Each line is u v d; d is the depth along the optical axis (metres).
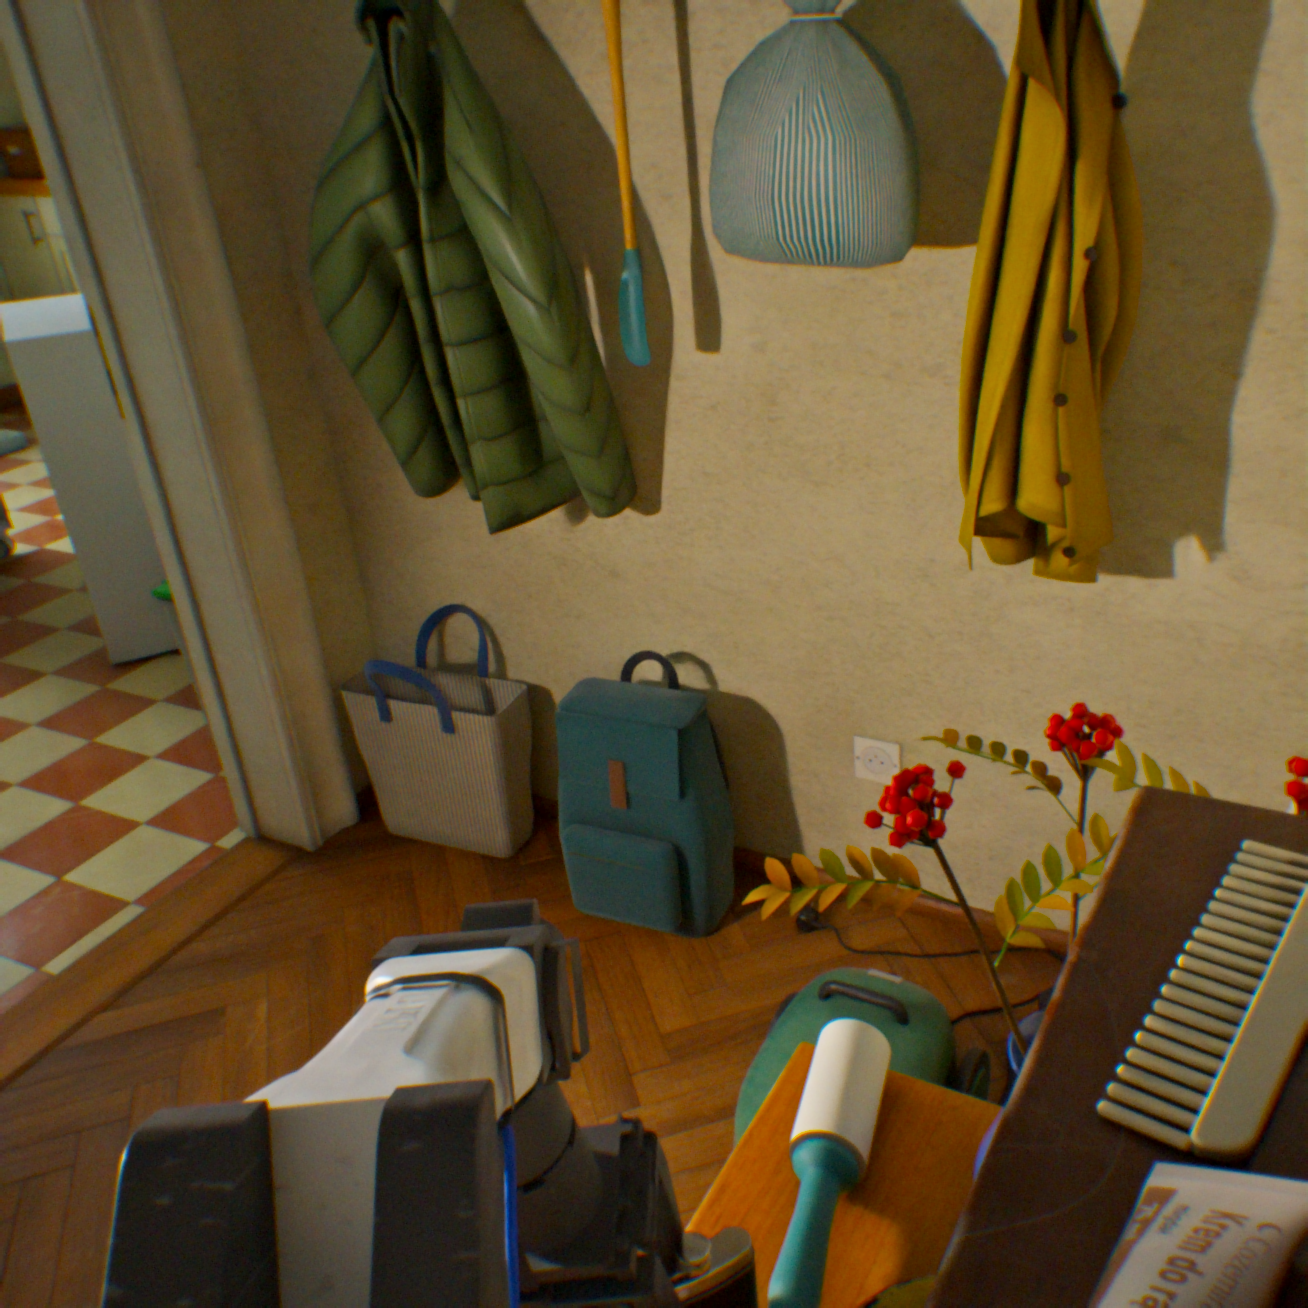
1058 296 1.584
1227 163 1.612
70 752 3.113
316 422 2.515
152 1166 0.335
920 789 0.607
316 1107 0.360
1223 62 1.570
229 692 2.563
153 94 2.093
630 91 1.939
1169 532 1.840
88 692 3.378
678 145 1.939
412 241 1.994
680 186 1.966
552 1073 0.579
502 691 2.544
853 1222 0.829
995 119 1.714
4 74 5.649
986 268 1.597
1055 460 1.667
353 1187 0.360
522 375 2.136
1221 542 1.812
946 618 2.070
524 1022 0.517
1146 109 1.628
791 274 1.941
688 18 1.851
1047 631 1.996
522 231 1.861
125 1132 2.051
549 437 2.196
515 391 2.130
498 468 2.143
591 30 1.928
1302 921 0.485
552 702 2.579
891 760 2.233
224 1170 0.334
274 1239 0.359
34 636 3.708
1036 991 2.156
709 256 1.993
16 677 3.486
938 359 1.890
